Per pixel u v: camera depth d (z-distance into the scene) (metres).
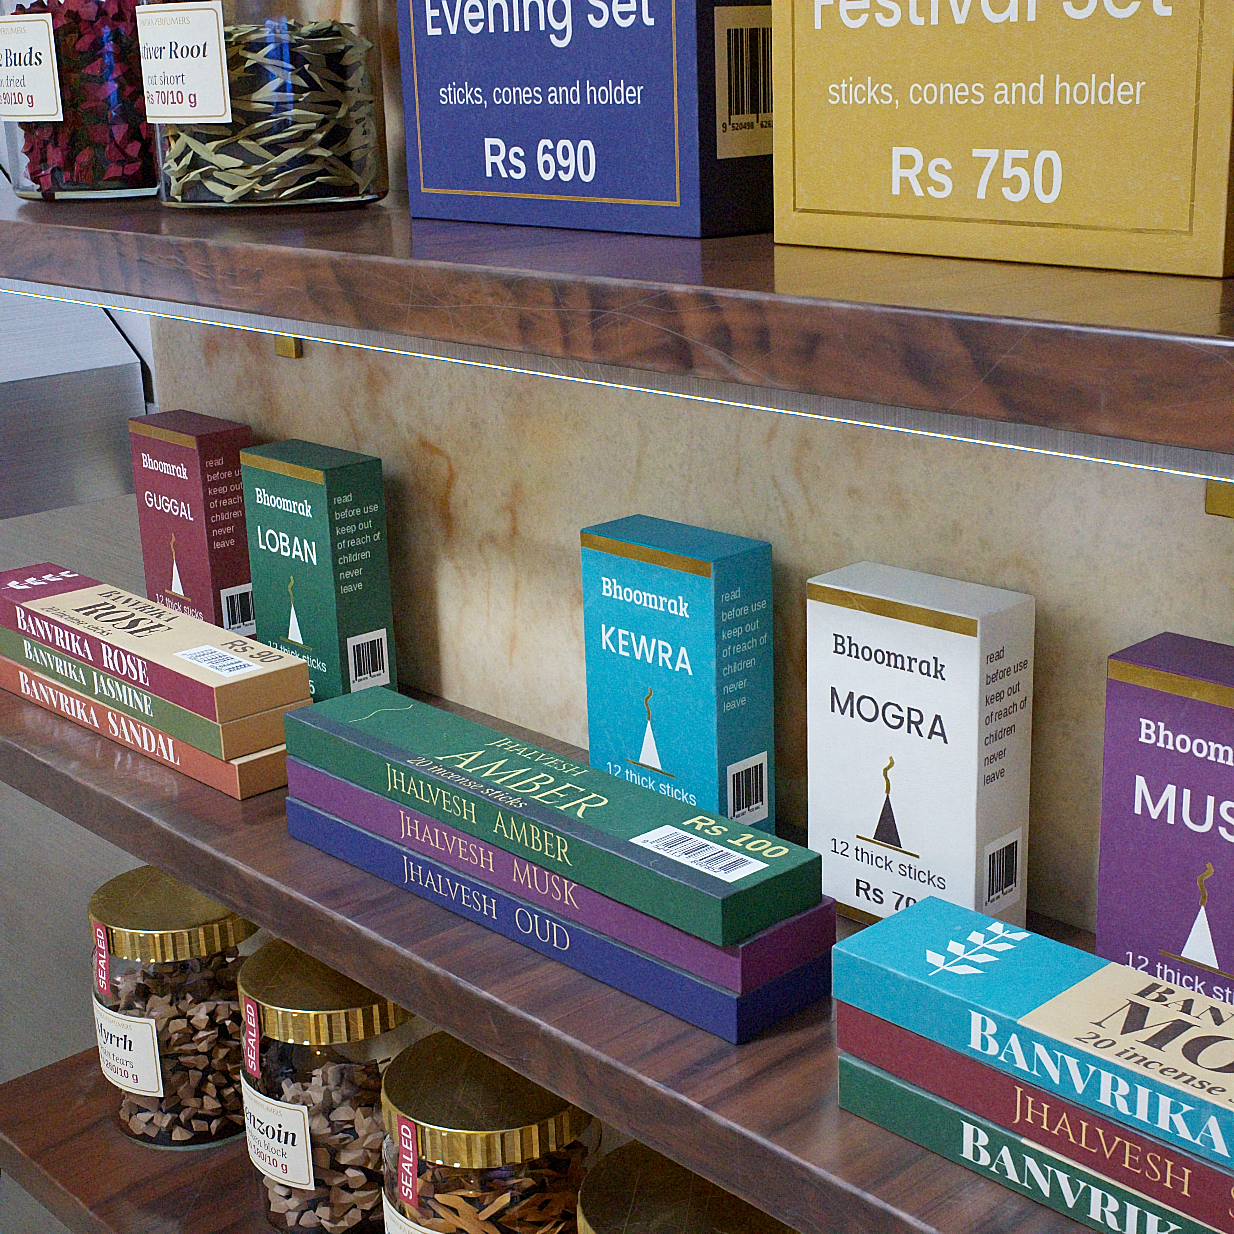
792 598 0.731
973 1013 0.509
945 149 0.518
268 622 0.913
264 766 0.804
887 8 0.523
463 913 0.683
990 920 0.555
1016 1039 0.500
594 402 0.791
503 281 0.541
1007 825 0.636
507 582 0.862
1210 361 0.382
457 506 0.877
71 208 0.813
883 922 0.556
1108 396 0.401
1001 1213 0.503
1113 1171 0.485
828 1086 0.566
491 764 0.689
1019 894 0.649
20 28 0.811
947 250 0.525
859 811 0.657
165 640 0.849
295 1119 0.871
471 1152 0.761
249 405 0.993
